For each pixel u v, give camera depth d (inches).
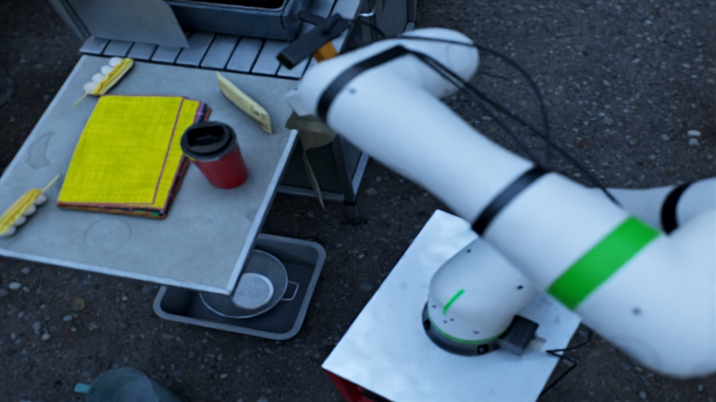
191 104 48.60
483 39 92.39
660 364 23.85
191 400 68.43
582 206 25.07
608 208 25.24
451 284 38.27
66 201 44.60
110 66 50.46
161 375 69.95
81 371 70.88
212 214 44.22
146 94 50.16
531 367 44.96
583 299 24.62
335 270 75.25
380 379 45.18
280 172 45.60
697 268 23.70
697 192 29.51
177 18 51.71
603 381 66.79
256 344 71.20
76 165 45.92
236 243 42.95
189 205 44.71
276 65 50.79
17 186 46.45
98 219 44.59
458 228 50.89
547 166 28.62
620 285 23.74
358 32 61.53
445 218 51.42
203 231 43.58
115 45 53.02
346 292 73.66
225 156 40.79
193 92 49.96
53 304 75.21
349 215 76.31
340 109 28.95
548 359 45.17
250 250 42.91
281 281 72.37
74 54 95.86
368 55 29.88
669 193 31.24
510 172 26.35
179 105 48.45
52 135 48.65
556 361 45.06
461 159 27.00
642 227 24.92
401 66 30.02
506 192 25.79
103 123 47.90
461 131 27.72
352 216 76.40
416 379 45.03
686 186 30.72
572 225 24.65
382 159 29.04
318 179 71.11
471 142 27.40
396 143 27.93
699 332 22.85
